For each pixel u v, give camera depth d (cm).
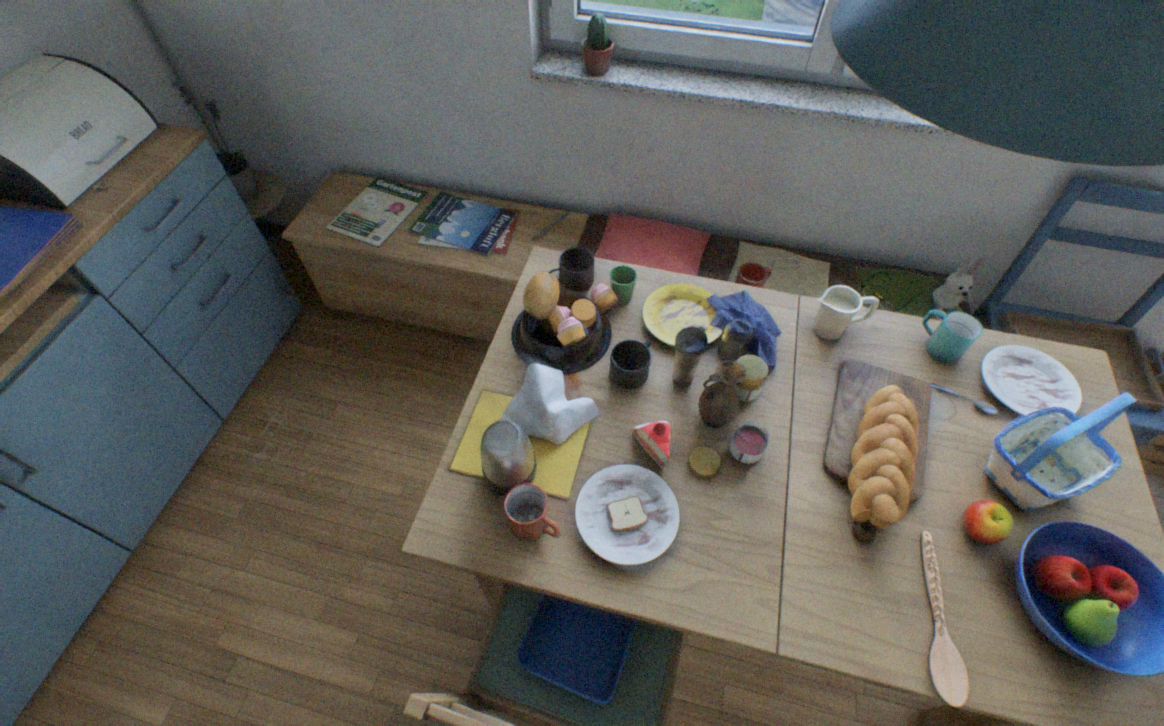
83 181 156.2
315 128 217.4
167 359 178.5
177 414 186.5
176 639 173.0
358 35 183.2
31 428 143.8
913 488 117.8
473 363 229.7
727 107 171.2
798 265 195.7
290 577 183.1
